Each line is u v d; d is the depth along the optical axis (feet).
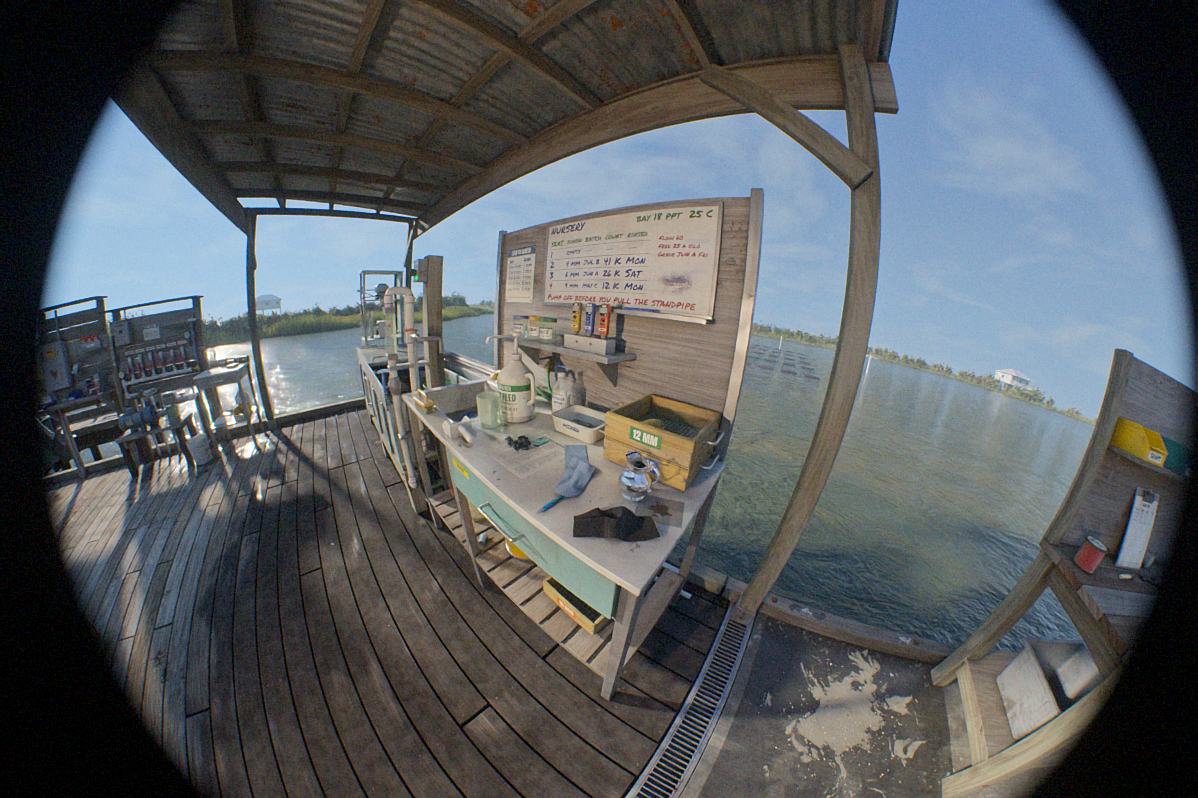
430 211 8.132
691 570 4.194
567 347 3.519
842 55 1.299
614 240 3.294
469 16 1.460
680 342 3.078
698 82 2.564
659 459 2.382
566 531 1.801
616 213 3.185
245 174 2.675
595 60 2.716
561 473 2.502
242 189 2.786
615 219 3.224
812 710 1.746
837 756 1.042
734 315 2.668
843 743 1.166
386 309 3.520
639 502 2.195
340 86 1.699
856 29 1.082
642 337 3.354
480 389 5.043
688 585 4.155
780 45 1.806
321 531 3.508
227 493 2.874
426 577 3.538
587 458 2.804
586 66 2.855
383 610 2.683
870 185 1.712
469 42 2.076
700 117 2.768
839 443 2.394
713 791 1.072
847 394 2.291
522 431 3.247
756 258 2.362
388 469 6.081
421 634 2.574
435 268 4.009
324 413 8.154
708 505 3.126
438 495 4.523
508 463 2.544
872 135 1.514
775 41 1.756
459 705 1.822
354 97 2.404
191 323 2.866
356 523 4.082
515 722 1.805
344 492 4.759
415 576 3.482
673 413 3.192
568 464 2.653
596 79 3.147
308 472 4.886
